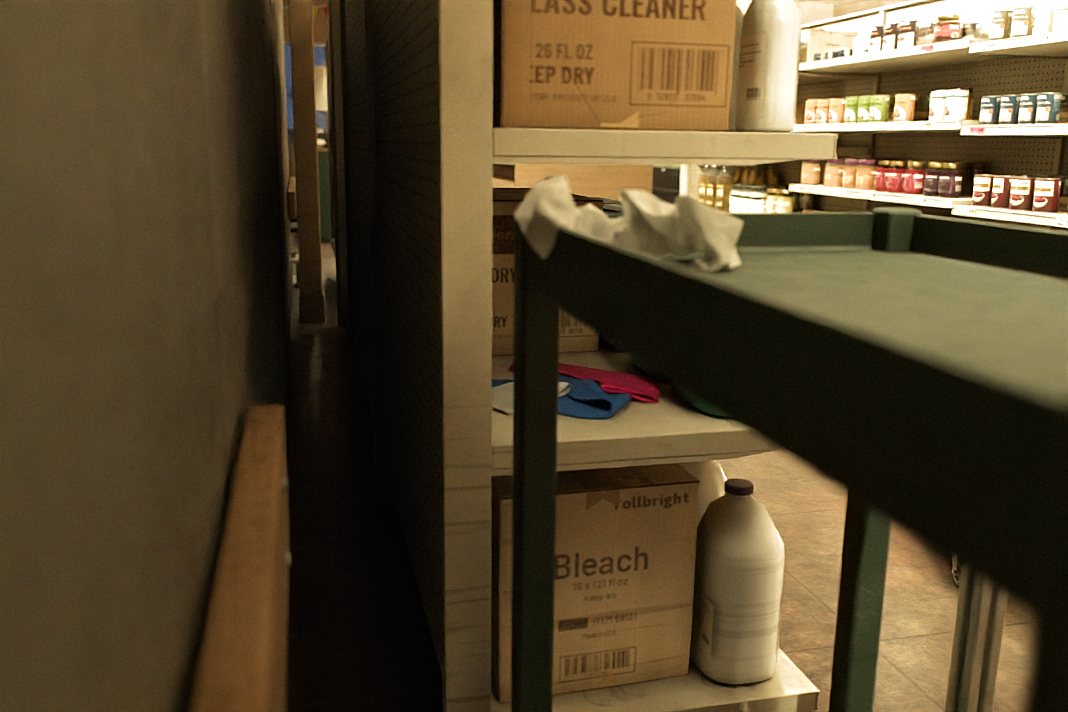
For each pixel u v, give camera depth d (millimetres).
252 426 900
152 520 416
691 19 1154
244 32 1358
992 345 548
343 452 2827
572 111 1145
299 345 4277
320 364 3923
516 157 1108
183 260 560
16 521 225
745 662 1369
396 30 1674
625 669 1375
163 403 461
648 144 1142
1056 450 274
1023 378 471
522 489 980
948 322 618
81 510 289
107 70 356
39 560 243
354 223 3226
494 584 1319
